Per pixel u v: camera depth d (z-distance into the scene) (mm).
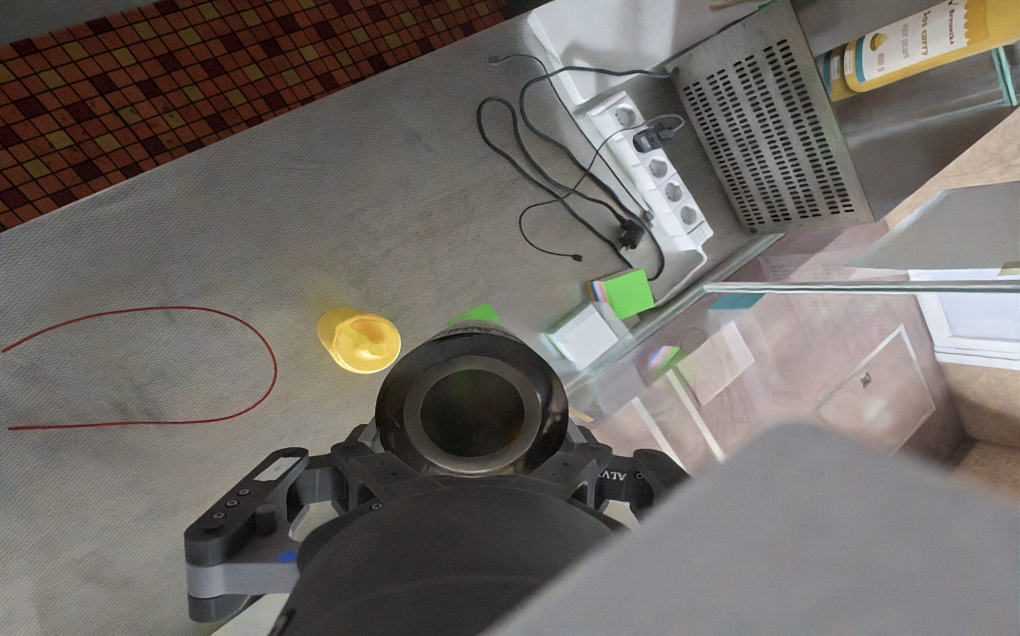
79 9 1133
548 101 775
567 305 820
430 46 1454
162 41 1197
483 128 736
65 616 580
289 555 118
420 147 701
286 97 1314
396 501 94
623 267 859
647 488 168
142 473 599
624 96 783
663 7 821
